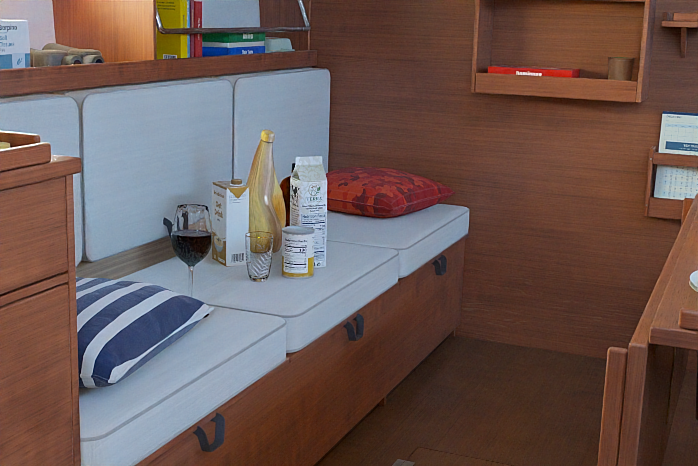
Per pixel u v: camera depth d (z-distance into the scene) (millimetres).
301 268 2325
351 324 2376
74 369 1436
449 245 3108
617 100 2915
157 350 1732
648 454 1394
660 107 3039
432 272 3035
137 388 1653
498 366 3146
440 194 3167
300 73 3185
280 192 2524
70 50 2430
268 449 2079
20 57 2183
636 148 3088
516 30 3158
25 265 1312
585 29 3079
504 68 3042
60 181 1360
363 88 3386
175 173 2545
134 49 2580
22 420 1341
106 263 2445
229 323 2007
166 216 2538
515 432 2655
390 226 2936
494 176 3272
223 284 2282
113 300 1717
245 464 1986
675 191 3037
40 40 2623
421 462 2462
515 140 3224
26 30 2195
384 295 2613
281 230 2538
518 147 3225
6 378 1302
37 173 1291
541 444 2586
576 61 3107
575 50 3102
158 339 1719
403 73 3323
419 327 2973
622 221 3145
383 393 2731
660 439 1618
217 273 2366
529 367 3146
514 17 3153
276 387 2082
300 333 2122
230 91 2775
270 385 2054
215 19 3256
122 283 1825
